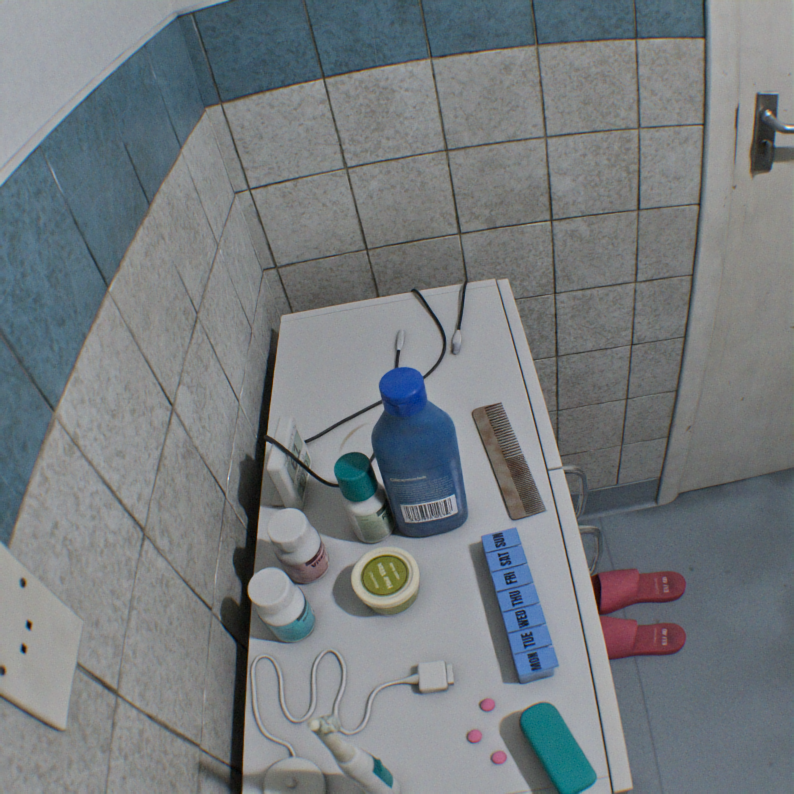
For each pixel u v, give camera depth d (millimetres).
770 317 1211
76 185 496
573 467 826
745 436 1481
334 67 844
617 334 1222
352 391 898
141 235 623
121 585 484
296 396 912
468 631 630
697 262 1093
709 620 1375
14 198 403
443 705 580
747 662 1276
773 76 842
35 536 385
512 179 986
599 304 1169
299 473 769
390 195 1001
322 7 777
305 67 841
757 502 1560
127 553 506
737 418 1431
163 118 704
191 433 689
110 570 473
